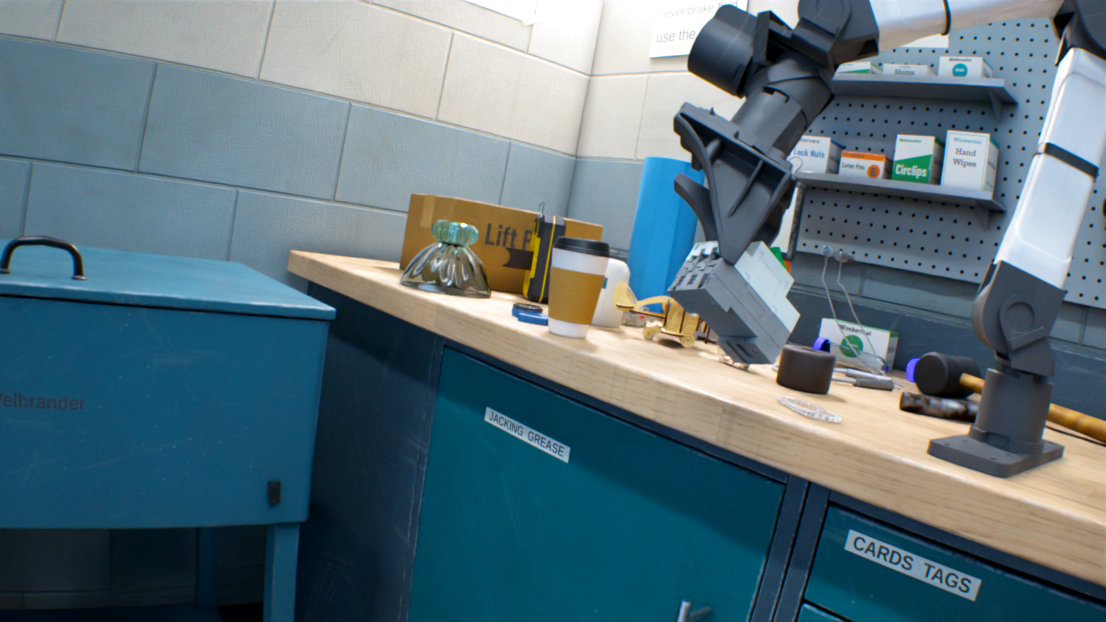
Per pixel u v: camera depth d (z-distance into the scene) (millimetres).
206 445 860
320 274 1264
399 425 1104
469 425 969
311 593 1337
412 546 1061
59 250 982
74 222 1126
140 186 1195
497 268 1281
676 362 804
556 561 828
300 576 1379
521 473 884
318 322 934
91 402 756
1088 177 513
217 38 1230
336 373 1281
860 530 562
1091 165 510
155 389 807
